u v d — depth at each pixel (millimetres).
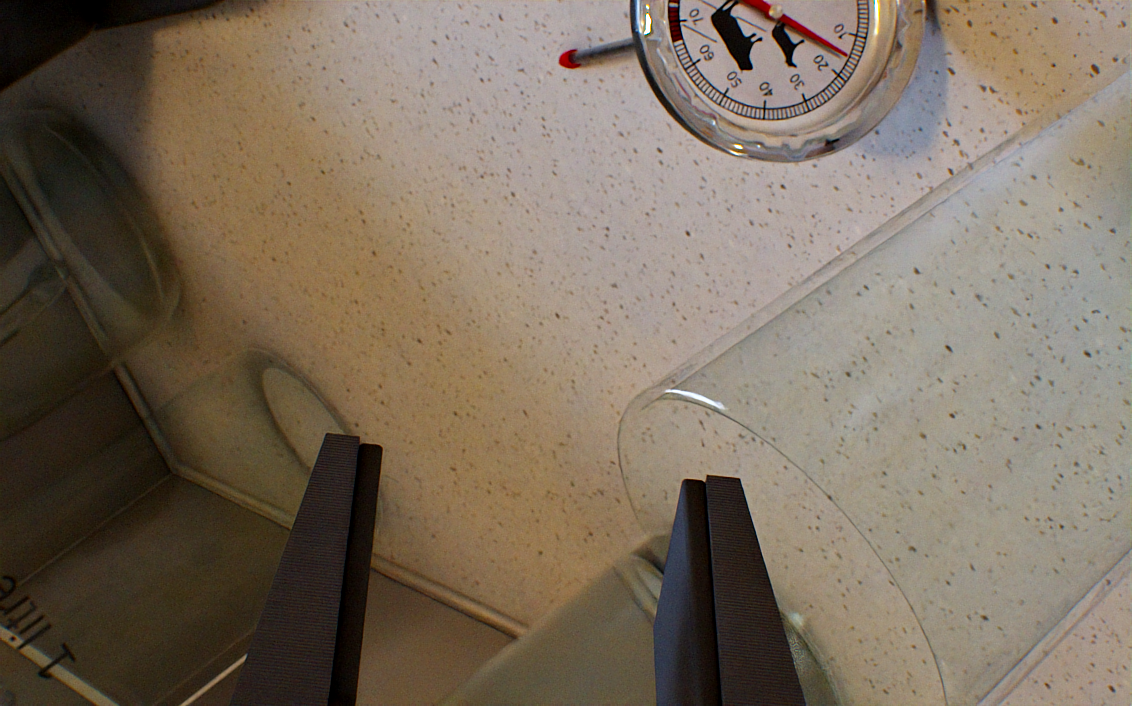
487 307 728
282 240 826
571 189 642
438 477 843
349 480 208
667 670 210
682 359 650
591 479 742
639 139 599
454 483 834
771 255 583
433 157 696
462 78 653
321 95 731
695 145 580
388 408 841
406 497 879
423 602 905
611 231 639
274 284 857
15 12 756
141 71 836
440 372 786
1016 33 464
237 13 744
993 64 475
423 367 795
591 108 609
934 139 505
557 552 798
